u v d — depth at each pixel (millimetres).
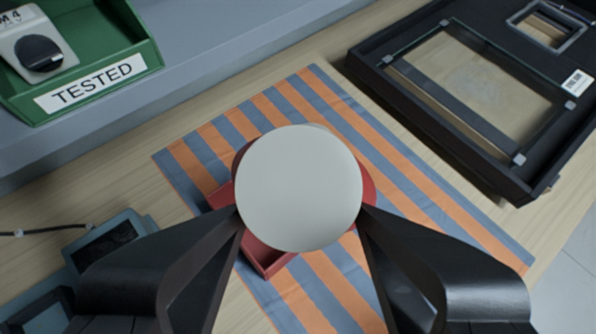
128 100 344
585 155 634
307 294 469
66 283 443
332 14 789
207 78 657
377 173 581
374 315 460
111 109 338
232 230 121
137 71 335
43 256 472
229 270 121
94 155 562
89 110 321
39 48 296
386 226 104
